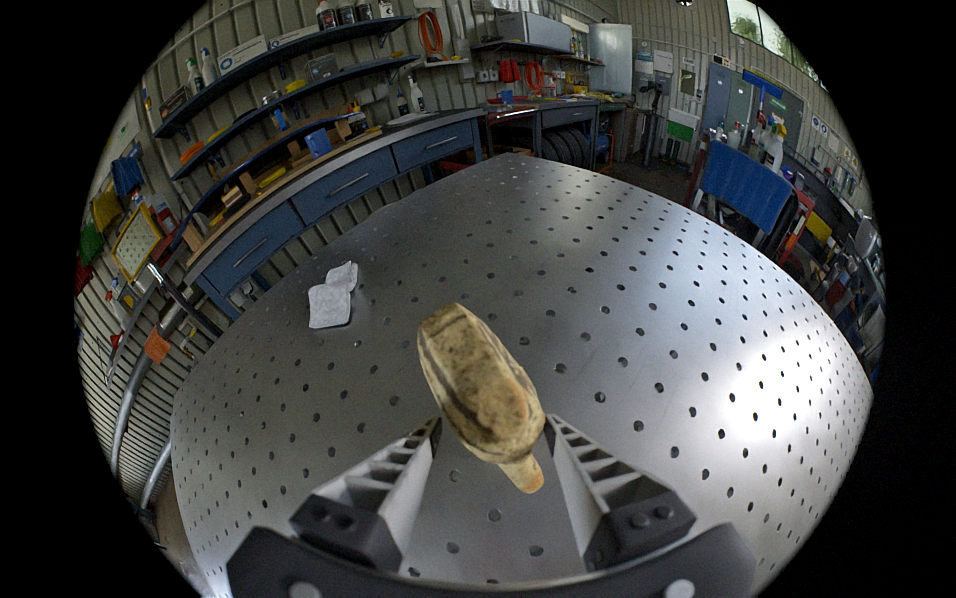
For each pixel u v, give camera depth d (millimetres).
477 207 467
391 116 1088
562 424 91
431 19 749
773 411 122
